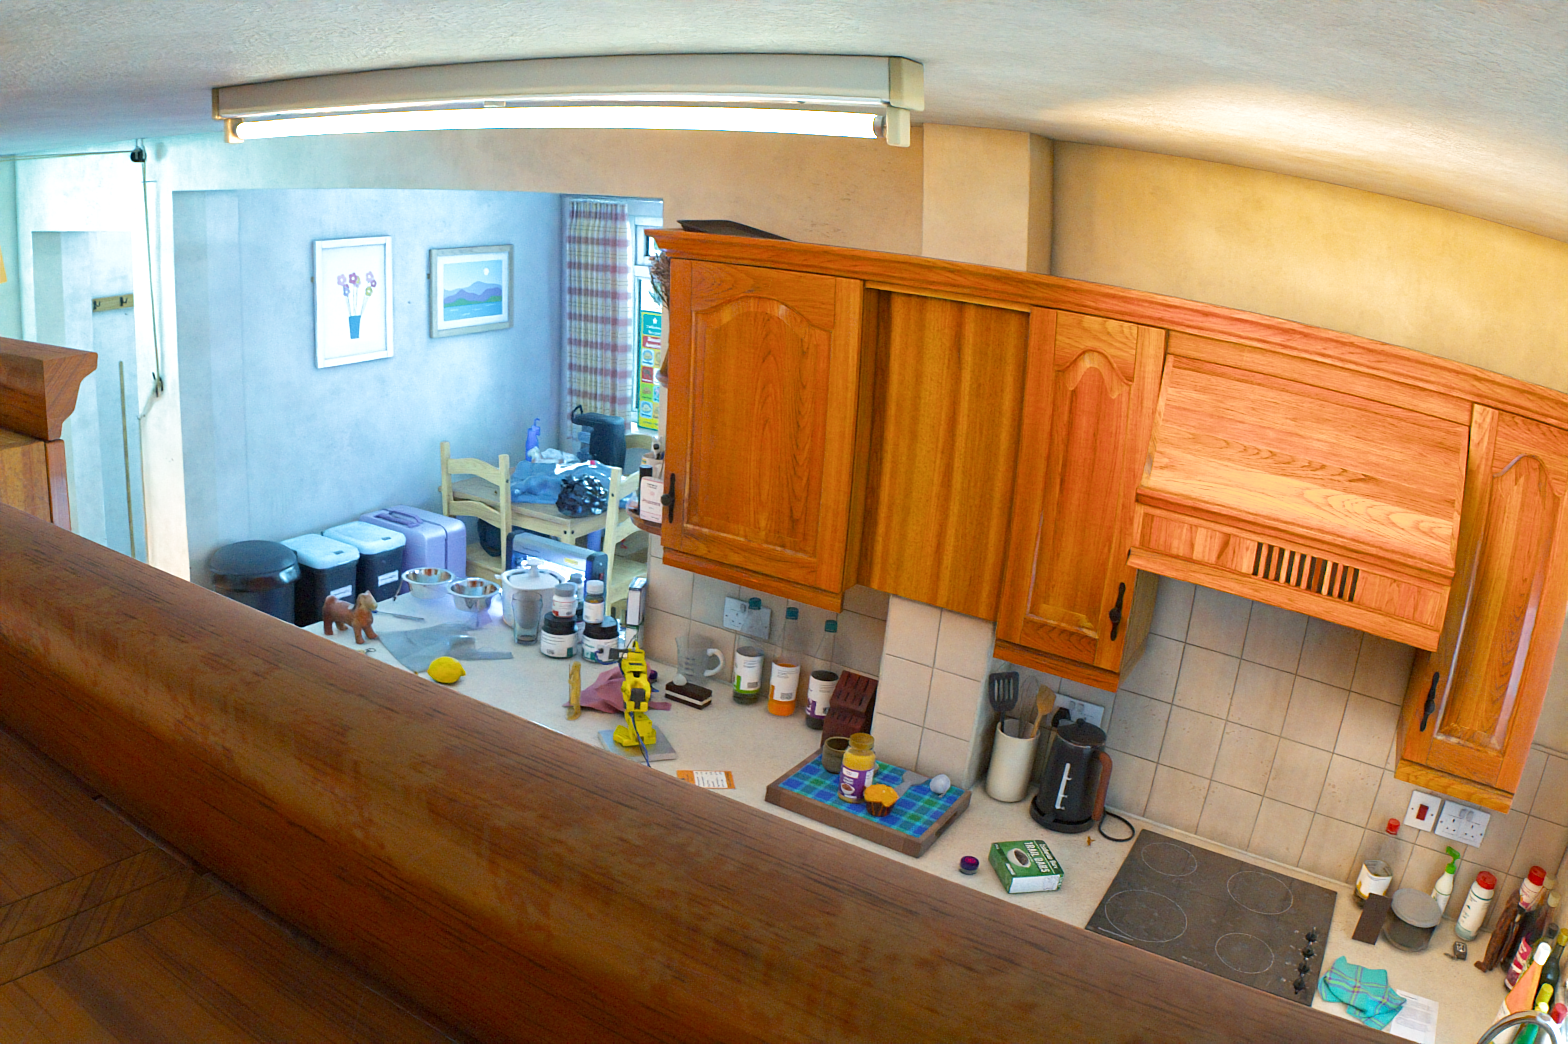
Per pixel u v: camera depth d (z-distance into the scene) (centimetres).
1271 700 216.2
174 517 529.1
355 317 565.6
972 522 247.8
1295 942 188.5
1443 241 163.4
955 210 236.1
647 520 306.0
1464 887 176.5
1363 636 195.8
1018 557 231.3
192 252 493.7
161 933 34.6
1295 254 193.2
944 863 239.7
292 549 535.6
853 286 247.0
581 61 149.2
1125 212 222.6
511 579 381.2
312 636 39.2
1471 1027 145.2
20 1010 30.8
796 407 265.3
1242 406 184.3
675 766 290.3
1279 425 178.0
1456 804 177.8
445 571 404.4
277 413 548.8
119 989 32.0
